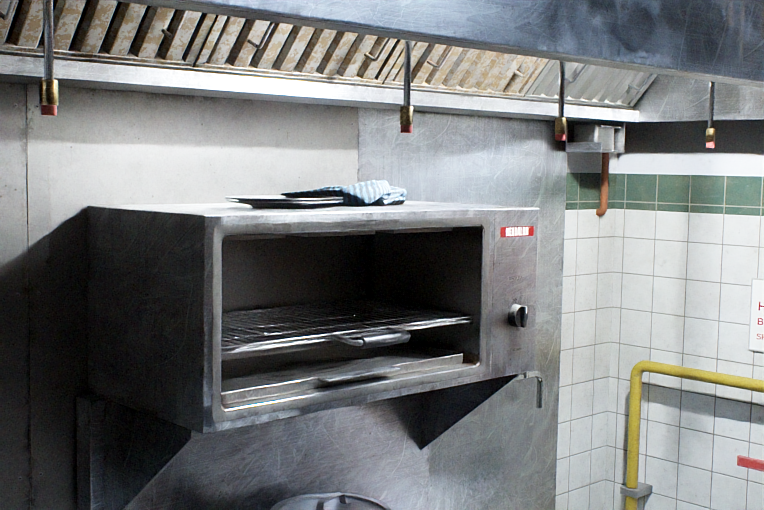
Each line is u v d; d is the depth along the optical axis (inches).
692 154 116.03
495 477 112.11
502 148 108.80
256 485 86.92
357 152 94.99
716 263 114.50
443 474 106.34
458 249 85.96
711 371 112.60
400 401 97.88
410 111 64.69
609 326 124.80
